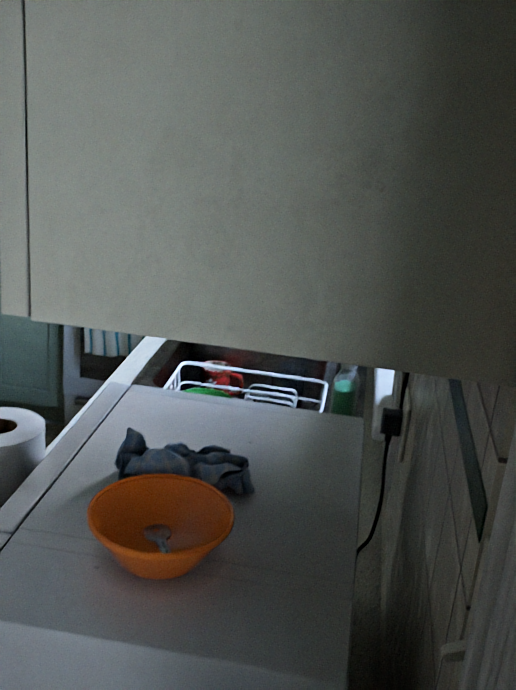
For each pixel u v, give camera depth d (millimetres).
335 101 419
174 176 446
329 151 428
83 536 729
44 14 427
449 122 414
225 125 432
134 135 442
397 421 1127
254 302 464
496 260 434
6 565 681
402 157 424
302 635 632
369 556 1205
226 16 414
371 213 436
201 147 438
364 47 408
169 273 466
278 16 410
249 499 813
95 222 463
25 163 460
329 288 454
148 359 1862
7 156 459
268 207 444
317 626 643
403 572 916
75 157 451
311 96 420
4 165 461
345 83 416
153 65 428
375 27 404
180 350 1988
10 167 461
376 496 1371
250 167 438
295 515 793
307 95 420
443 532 650
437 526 689
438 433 768
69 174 455
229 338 474
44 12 427
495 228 429
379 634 1045
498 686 345
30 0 426
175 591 668
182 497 752
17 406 3460
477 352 453
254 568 707
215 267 460
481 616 393
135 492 745
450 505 632
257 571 703
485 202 425
